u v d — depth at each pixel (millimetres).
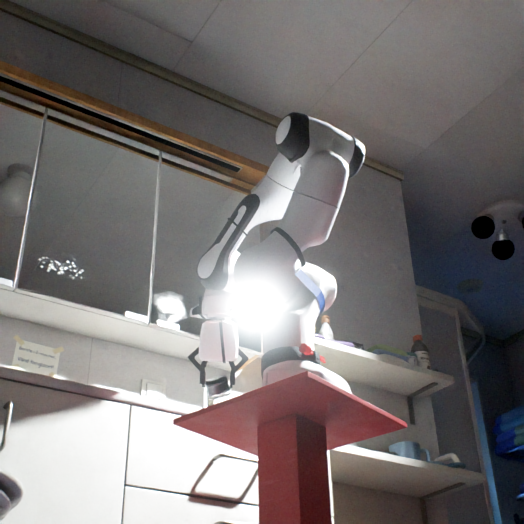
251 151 3180
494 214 3932
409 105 3306
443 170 3678
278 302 1728
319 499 1469
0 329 2228
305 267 1729
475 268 4424
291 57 3067
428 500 2821
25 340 2254
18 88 2424
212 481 1809
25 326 2275
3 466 1566
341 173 1695
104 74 2927
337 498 2602
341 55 3063
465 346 4978
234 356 1994
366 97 3261
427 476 2592
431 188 3793
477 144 3526
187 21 2908
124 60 3005
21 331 2261
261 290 1683
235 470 1857
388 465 2486
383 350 2800
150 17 2889
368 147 3529
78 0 2818
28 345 2251
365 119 3373
